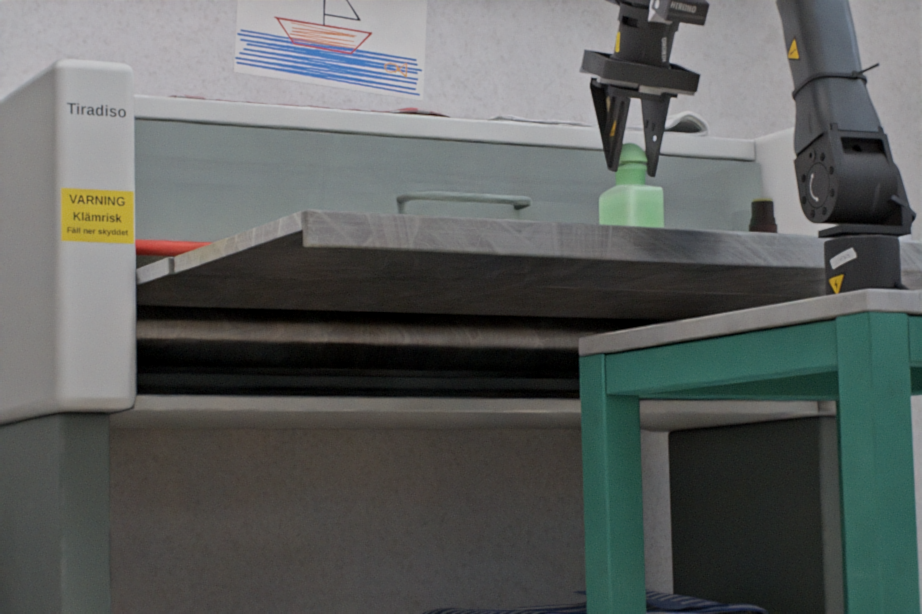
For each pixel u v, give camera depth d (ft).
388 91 8.826
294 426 7.898
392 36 8.860
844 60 5.949
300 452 8.490
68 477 6.715
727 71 9.593
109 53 8.309
